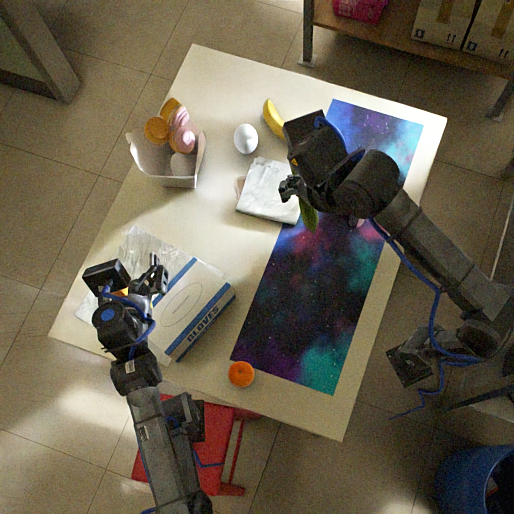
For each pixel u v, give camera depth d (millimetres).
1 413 1774
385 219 581
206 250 1123
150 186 1165
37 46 1830
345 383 1044
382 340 1832
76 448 1741
